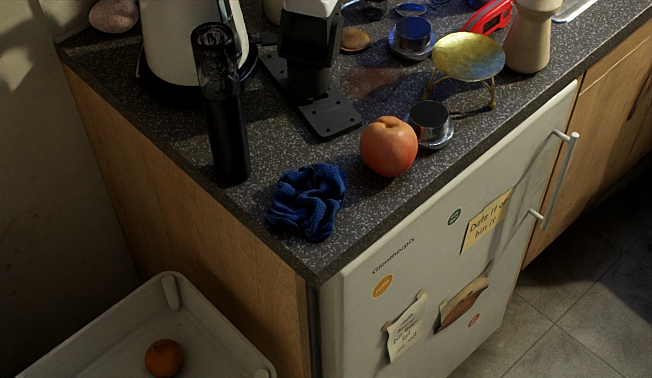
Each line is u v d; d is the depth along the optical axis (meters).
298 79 1.134
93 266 1.691
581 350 1.922
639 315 1.978
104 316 1.279
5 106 1.290
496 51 1.142
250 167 1.086
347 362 1.293
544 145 1.358
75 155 1.464
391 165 1.039
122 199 1.525
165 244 1.472
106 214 1.622
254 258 1.136
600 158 1.796
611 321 1.969
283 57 1.127
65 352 1.257
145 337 1.344
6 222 1.440
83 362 1.298
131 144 1.274
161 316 1.368
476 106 1.166
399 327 1.366
